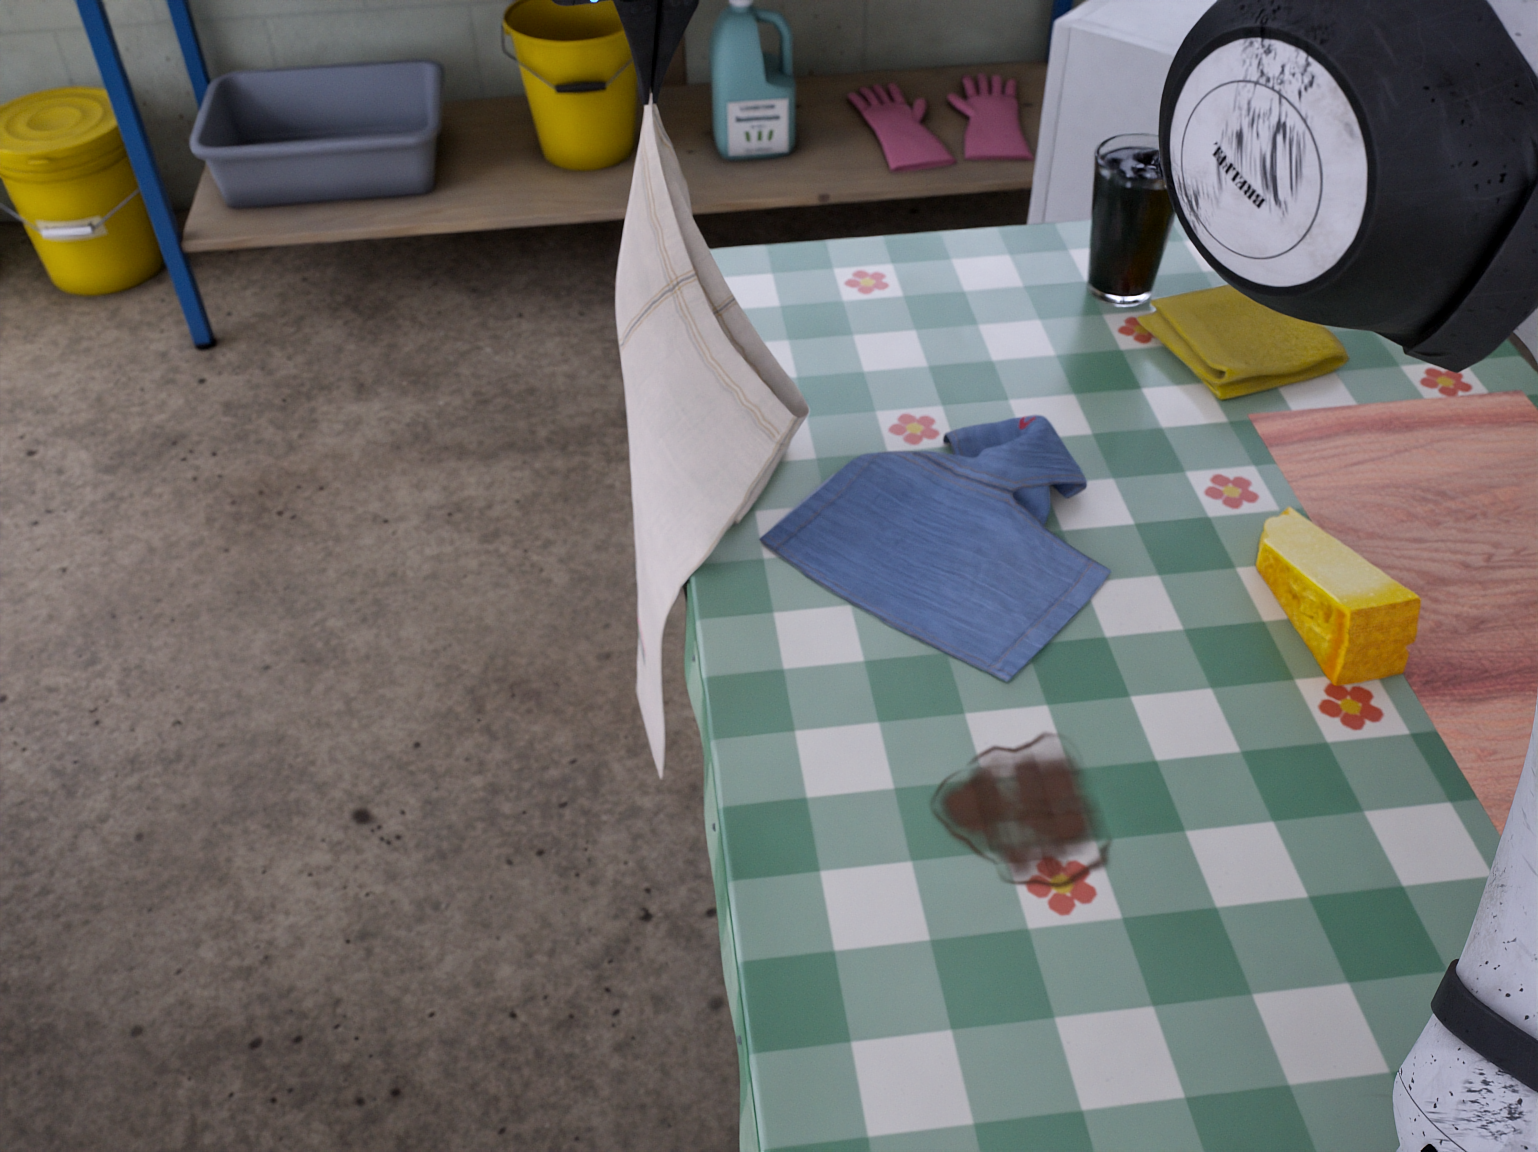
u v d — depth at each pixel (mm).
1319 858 935
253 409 2546
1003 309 1401
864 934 900
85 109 2711
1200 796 973
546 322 2727
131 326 2742
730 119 2651
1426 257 367
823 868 936
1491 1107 435
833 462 1236
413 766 1957
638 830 1873
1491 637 1074
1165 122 411
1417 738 1006
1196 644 1075
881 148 2744
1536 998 439
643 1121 1590
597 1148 1568
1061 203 2008
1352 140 359
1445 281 372
